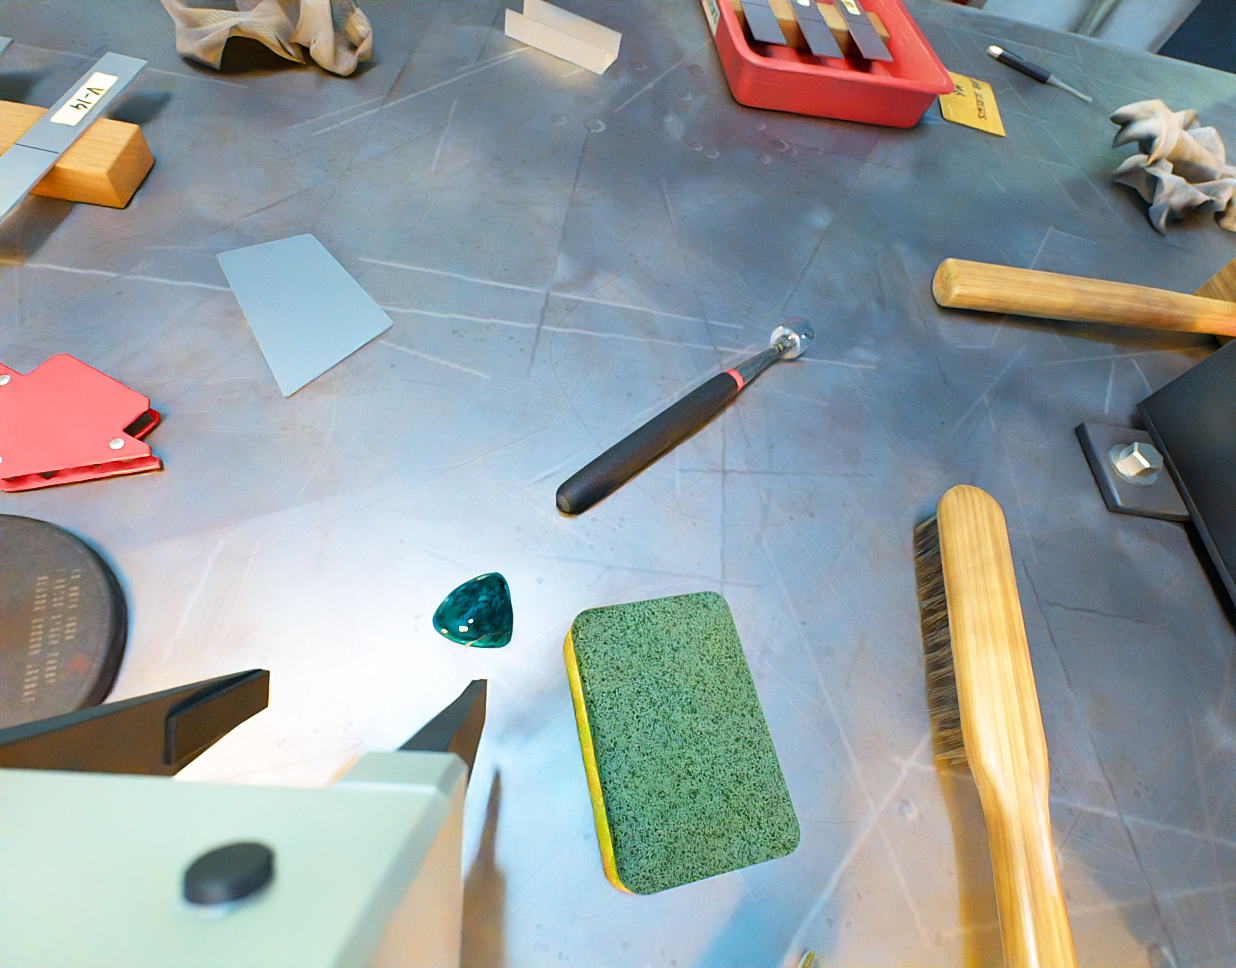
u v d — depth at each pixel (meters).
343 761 0.229
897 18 0.572
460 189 0.399
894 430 0.362
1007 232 0.491
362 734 0.234
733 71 0.509
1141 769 0.284
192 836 0.052
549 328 0.354
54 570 0.234
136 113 0.380
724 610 0.251
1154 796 0.279
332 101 0.421
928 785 0.263
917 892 0.242
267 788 0.061
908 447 0.358
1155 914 0.254
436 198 0.391
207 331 0.311
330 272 0.343
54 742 0.093
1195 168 0.552
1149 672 0.311
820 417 0.357
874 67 0.587
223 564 0.256
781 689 0.273
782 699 0.270
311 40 0.423
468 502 0.290
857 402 0.368
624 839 0.204
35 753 0.090
